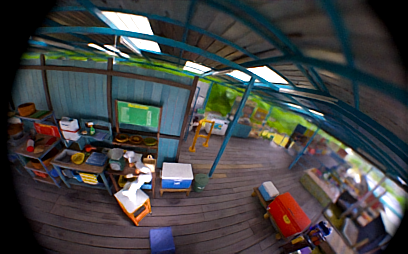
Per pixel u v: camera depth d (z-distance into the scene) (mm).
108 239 965
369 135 1239
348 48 308
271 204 2152
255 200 2655
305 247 1138
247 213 2247
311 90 1442
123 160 1437
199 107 4723
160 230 1151
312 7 264
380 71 243
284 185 3537
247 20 668
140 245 1120
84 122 1248
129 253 953
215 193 2540
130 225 1308
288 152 6400
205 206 2157
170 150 2266
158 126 1724
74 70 900
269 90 2945
